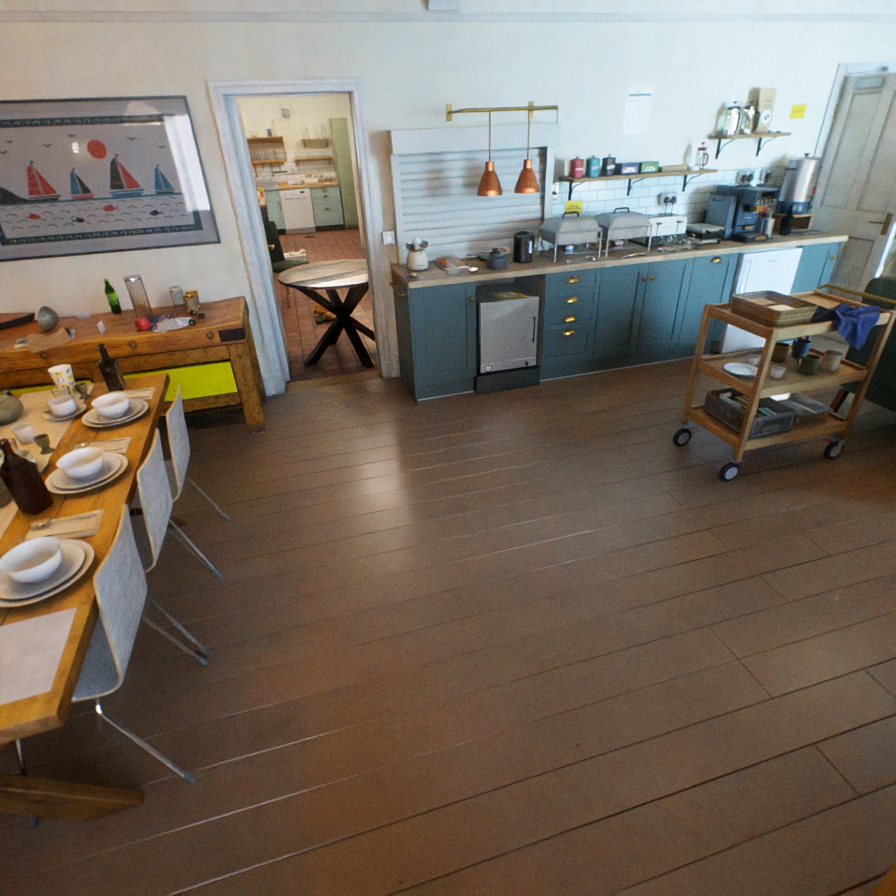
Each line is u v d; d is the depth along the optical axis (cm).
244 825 159.8
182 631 204.9
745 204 409.4
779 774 166.3
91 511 170.6
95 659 160.4
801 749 172.6
